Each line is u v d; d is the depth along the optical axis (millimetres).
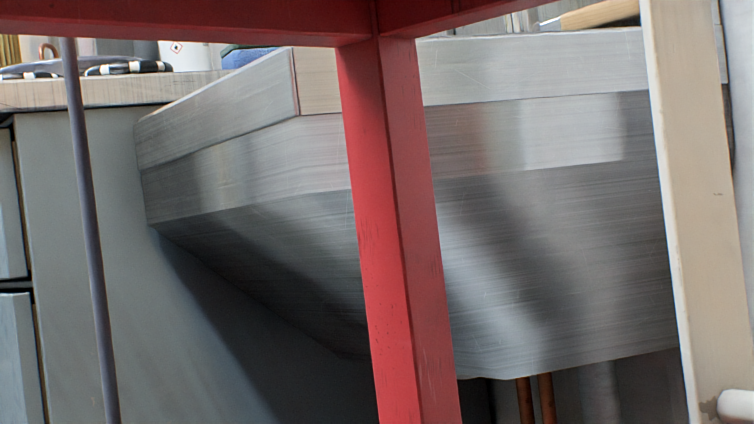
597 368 1020
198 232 1041
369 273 656
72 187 1114
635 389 1087
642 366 1074
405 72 653
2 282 1265
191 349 1156
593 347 922
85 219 569
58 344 1101
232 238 991
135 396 1130
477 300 860
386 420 656
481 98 836
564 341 907
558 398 1200
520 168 849
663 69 730
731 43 933
